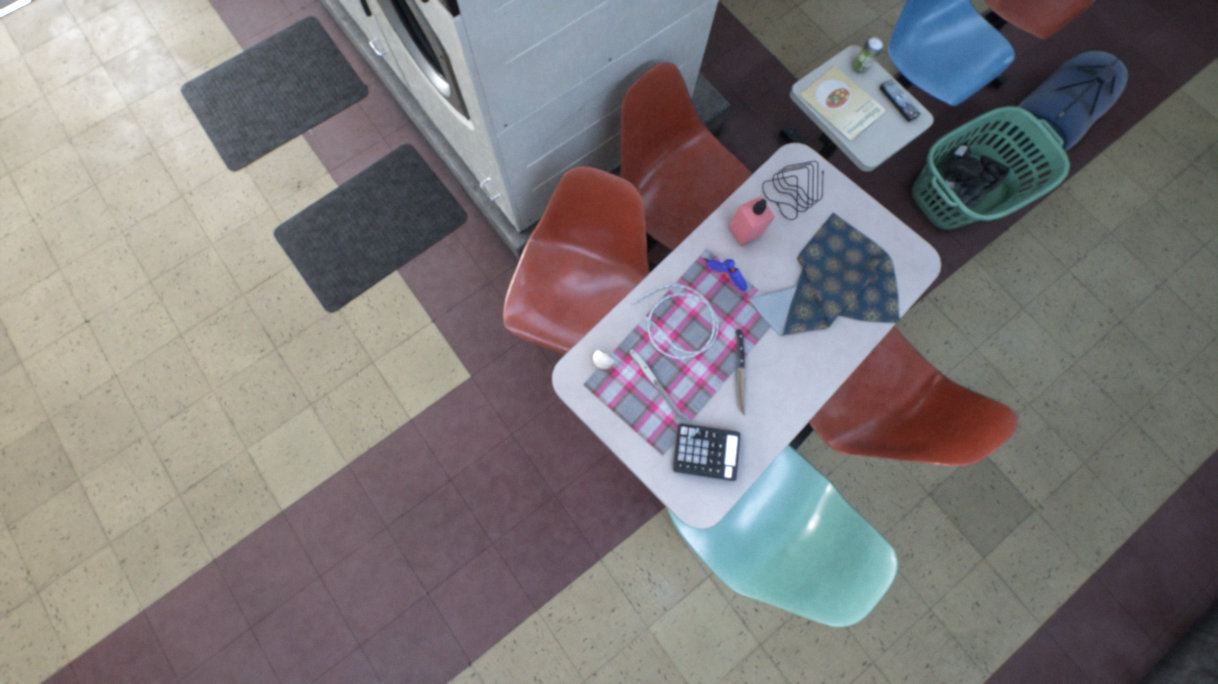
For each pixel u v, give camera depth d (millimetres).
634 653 1995
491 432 2195
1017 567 2075
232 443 2180
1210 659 1880
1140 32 2710
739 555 1665
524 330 1831
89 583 2046
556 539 2094
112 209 2438
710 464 1419
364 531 2098
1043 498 2140
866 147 2018
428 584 2051
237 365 2260
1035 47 2683
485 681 1970
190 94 2586
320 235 2404
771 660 1991
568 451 2178
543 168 1897
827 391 1500
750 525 1700
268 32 2684
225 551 2077
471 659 1988
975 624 2024
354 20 2450
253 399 2225
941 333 2309
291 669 1976
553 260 1908
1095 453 2184
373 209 2437
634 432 1469
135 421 2200
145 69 2627
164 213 2434
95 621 2013
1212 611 2021
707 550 1660
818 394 1497
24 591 2037
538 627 2016
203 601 2032
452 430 2197
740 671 1982
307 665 1980
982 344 2297
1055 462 2175
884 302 1563
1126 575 2069
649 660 1990
